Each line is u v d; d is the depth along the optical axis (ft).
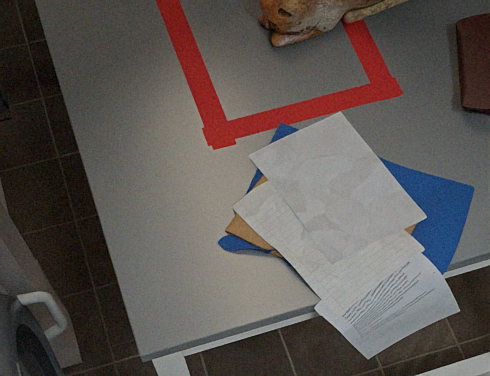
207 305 3.124
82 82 3.553
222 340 3.229
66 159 6.399
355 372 5.714
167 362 3.244
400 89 3.573
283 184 3.326
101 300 5.903
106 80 3.560
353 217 3.264
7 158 6.391
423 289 3.236
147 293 3.140
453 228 3.285
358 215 3.272
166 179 3.356
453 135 3.478
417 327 3.564
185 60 3.615
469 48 3.545
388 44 3.678
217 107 3.512
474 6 3.784
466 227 3.292
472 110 3.429
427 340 5.827
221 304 3.127
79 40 3.650
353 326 3.171
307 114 3.506
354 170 3.382
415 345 5.809
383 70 3.615
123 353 5.737
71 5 3.734
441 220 3.300
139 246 3.224
